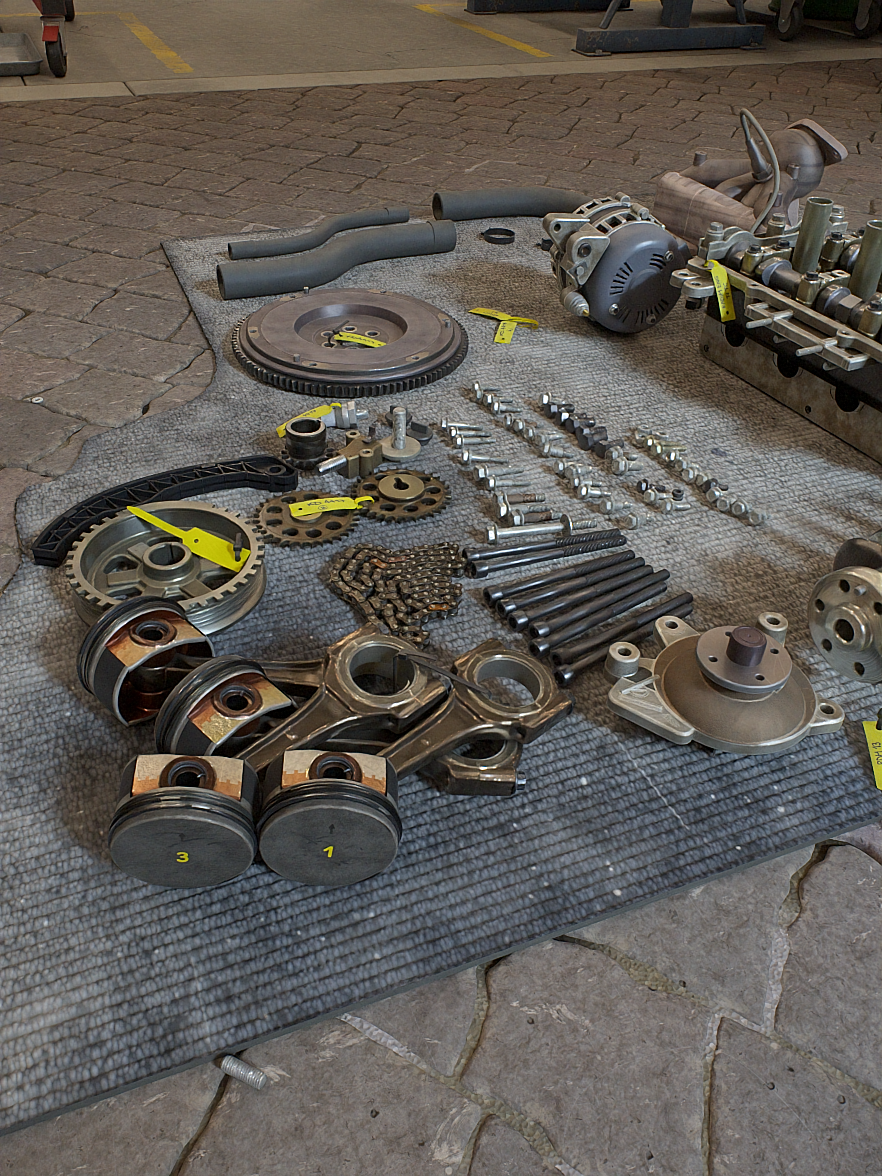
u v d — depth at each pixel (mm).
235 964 509
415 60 2464
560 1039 489
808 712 621
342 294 1156
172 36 2616
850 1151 451
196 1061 469
